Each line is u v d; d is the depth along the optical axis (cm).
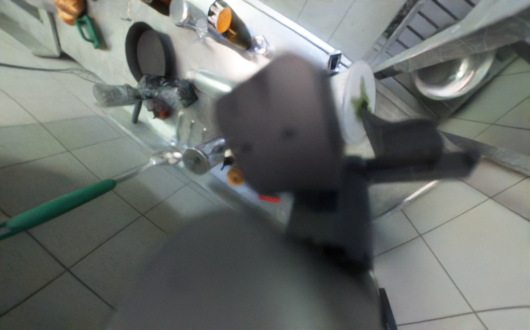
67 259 27.0
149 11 43.8
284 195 62.6
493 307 20.8
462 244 29.8
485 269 24.2
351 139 15.5
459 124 46.7
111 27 52.3
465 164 6.9
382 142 8.7
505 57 38.5
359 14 86.3
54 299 22.4
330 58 22.8
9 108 39.2
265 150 5.2
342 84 12.6
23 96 44.4
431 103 51.2
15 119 38.2
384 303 18.0
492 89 41.2
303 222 8.0
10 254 22.8
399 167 9.2
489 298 21.7
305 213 8.2
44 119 43.8
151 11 43.6
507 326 18.8
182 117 60.0
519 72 36.2
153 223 43.5
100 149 49.7
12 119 37.7
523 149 28.0
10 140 34.1
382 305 18.5
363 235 6.9
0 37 57.3
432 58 19.6
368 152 44.9
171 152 36.1
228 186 69.4
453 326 23.4
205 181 64.1
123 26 48.8
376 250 49.1
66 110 51.5
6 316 19.2
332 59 23.1
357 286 5.5
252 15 37.4
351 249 6.4
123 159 52.5
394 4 78.7
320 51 37.0
